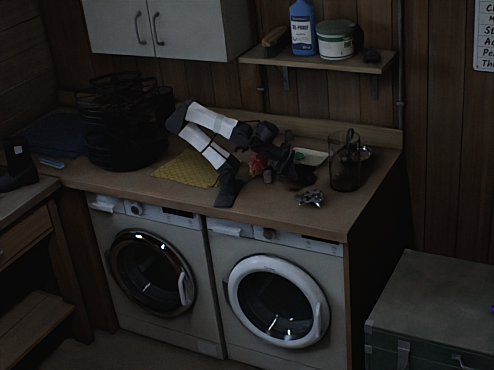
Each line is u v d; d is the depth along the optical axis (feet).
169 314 9.833
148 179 9.084
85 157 9.886
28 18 10.904
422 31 8.275
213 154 8.190
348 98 9.215
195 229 8.956
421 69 8.520
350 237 7.728
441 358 7.614
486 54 8.004
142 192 8.787
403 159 9.264
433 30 8.204
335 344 8.851
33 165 9.229
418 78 8.598
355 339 8.553
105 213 9.661
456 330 7.644
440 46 8.259
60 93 11.704
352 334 8.398
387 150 9.154
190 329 10.025
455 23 8.032
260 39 9.416
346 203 8.062
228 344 9.894
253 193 8.484
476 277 8.443
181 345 10.335
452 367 7.602
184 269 9.279
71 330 11.023
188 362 10.134
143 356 10.335
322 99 9.415
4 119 10.783
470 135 8.632
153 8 9.066
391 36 8.497
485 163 8.717
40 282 11.173
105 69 11.040
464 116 8.548
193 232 8.989
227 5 8.695
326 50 8.416
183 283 9.346
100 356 10.414
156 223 9.248
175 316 10.043
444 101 8.581
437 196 9.289
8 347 9.527
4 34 10.502
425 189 9.332
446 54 8.272
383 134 9.142
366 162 8.912
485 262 9.422
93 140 10.280
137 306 10.371
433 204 9.379
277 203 8.216
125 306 10.521
